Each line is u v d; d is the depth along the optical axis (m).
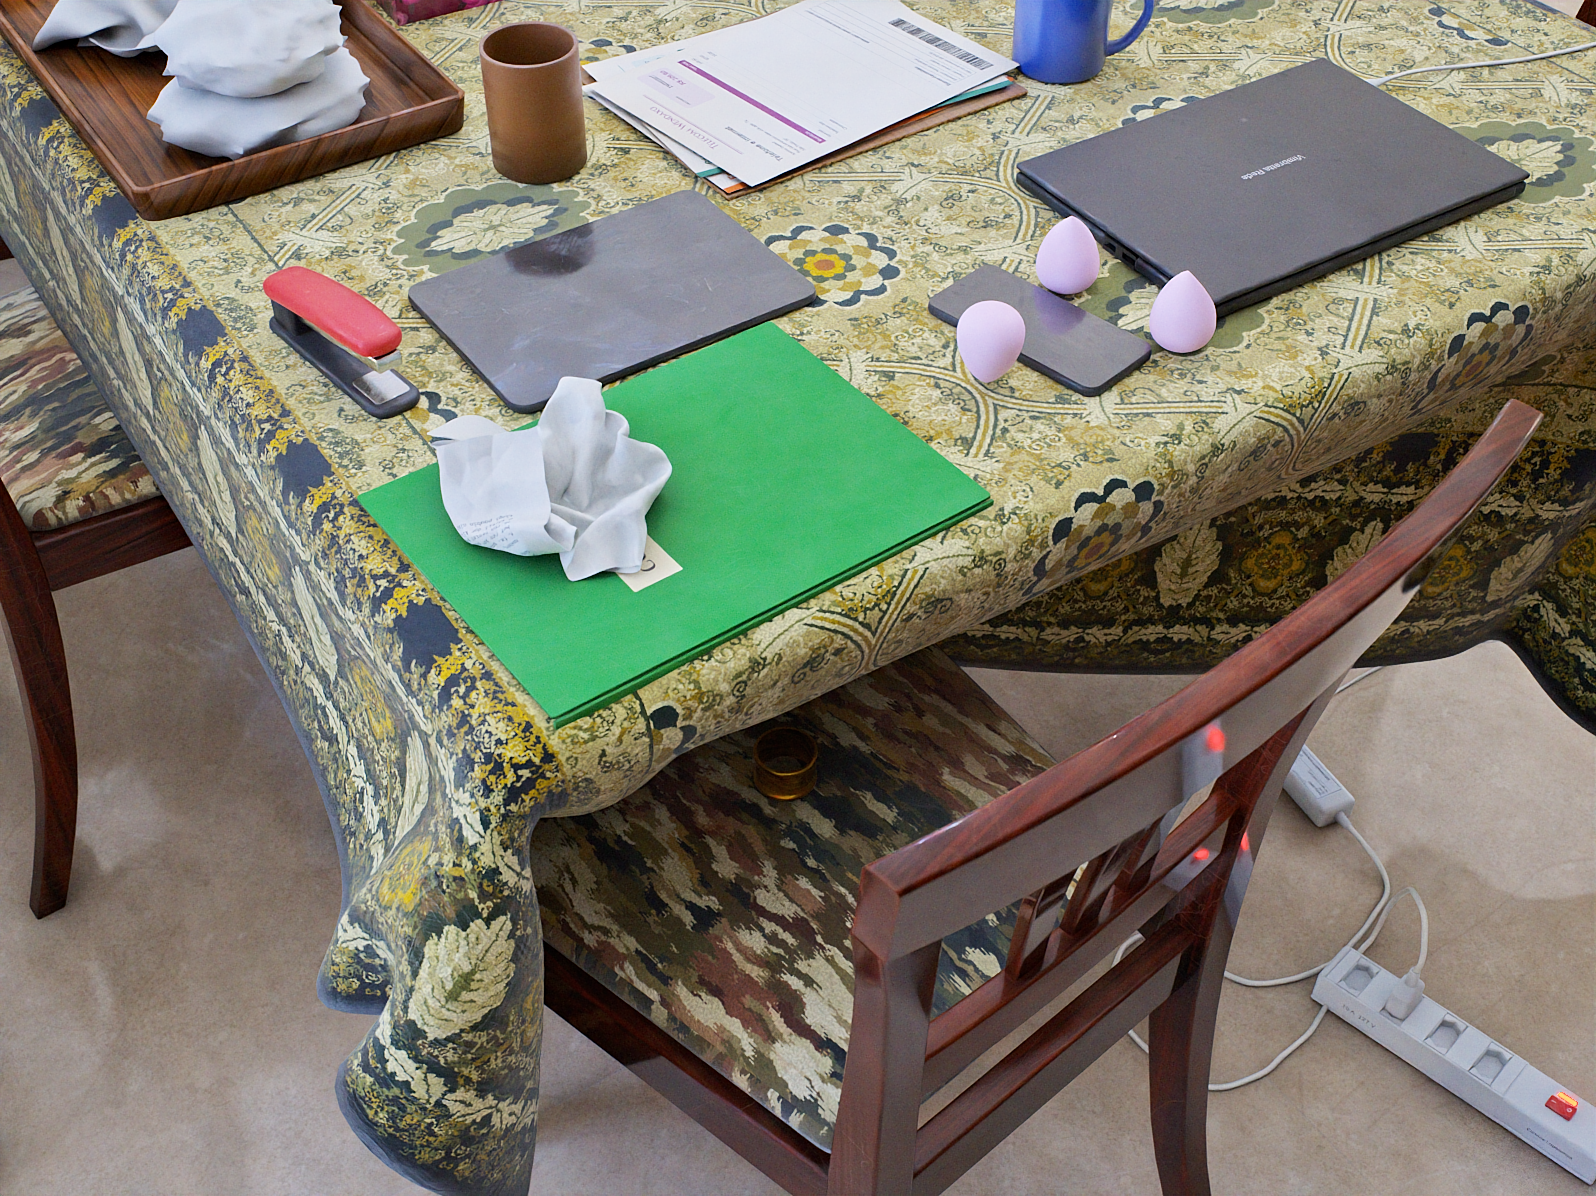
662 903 1.313
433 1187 1.144
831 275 1.369
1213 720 0.851
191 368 1.316
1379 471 1.697
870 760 1.399
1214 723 0.856
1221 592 1.751
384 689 1.187
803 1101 1.212
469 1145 1.142
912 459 1.194
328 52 1.465
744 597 1.100
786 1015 1.248
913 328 1.320
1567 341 1.463
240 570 1.444
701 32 1.647
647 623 1.084
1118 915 1.173
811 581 1.110
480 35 1.642
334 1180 1.675
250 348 1.292
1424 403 1.371
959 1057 1.123
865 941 0.863
